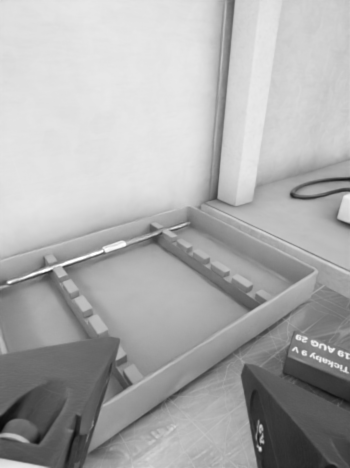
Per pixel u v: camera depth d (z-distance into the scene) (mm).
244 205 463
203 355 193
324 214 439
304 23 475
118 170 376
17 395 51
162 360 208
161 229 341
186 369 187
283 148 568
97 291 272
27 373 60
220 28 387
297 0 448
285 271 289
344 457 56
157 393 177
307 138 604
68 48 293
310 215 435
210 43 386
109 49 315
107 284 281
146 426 173
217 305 258
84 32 296
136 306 255
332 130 650
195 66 386
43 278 287
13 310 249
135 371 179
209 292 273
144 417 178
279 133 543
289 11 447
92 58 309
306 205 467
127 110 353
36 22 270
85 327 227
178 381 187
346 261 329
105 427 159
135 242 321
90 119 331
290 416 65
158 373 170
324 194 484
